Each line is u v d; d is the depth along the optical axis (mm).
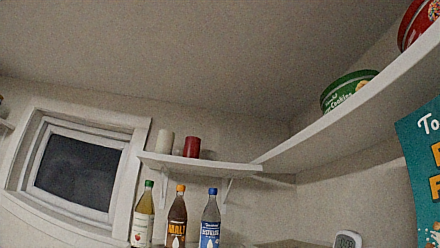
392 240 243
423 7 113
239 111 897
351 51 478
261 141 860
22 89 616
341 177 512
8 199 334
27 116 554
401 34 176
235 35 486
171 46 530
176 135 768
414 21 137
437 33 89
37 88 657
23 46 433
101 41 491
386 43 376
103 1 360
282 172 764
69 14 371
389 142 352
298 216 688
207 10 414
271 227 643
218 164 510
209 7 405
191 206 625
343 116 256
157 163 500
